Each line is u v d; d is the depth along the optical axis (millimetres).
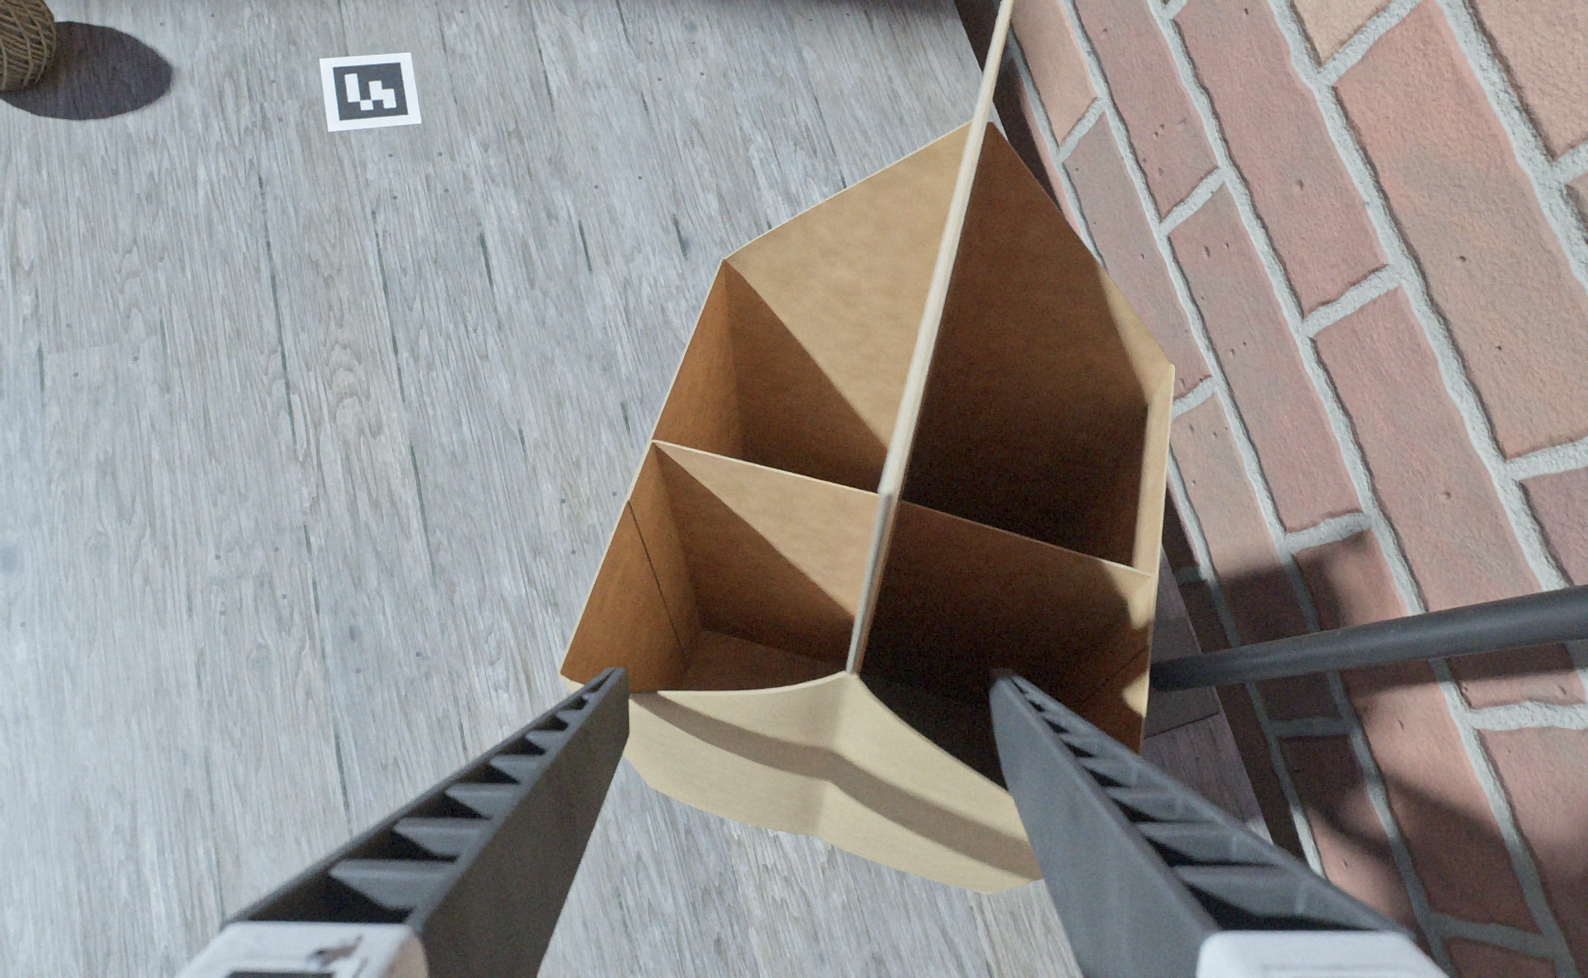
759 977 455
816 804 254
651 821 467
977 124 108
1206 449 619
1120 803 112
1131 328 234
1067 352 249
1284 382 543
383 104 559
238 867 425
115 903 411
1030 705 149
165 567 457
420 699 463
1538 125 385
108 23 539
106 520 458
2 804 414
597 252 557
